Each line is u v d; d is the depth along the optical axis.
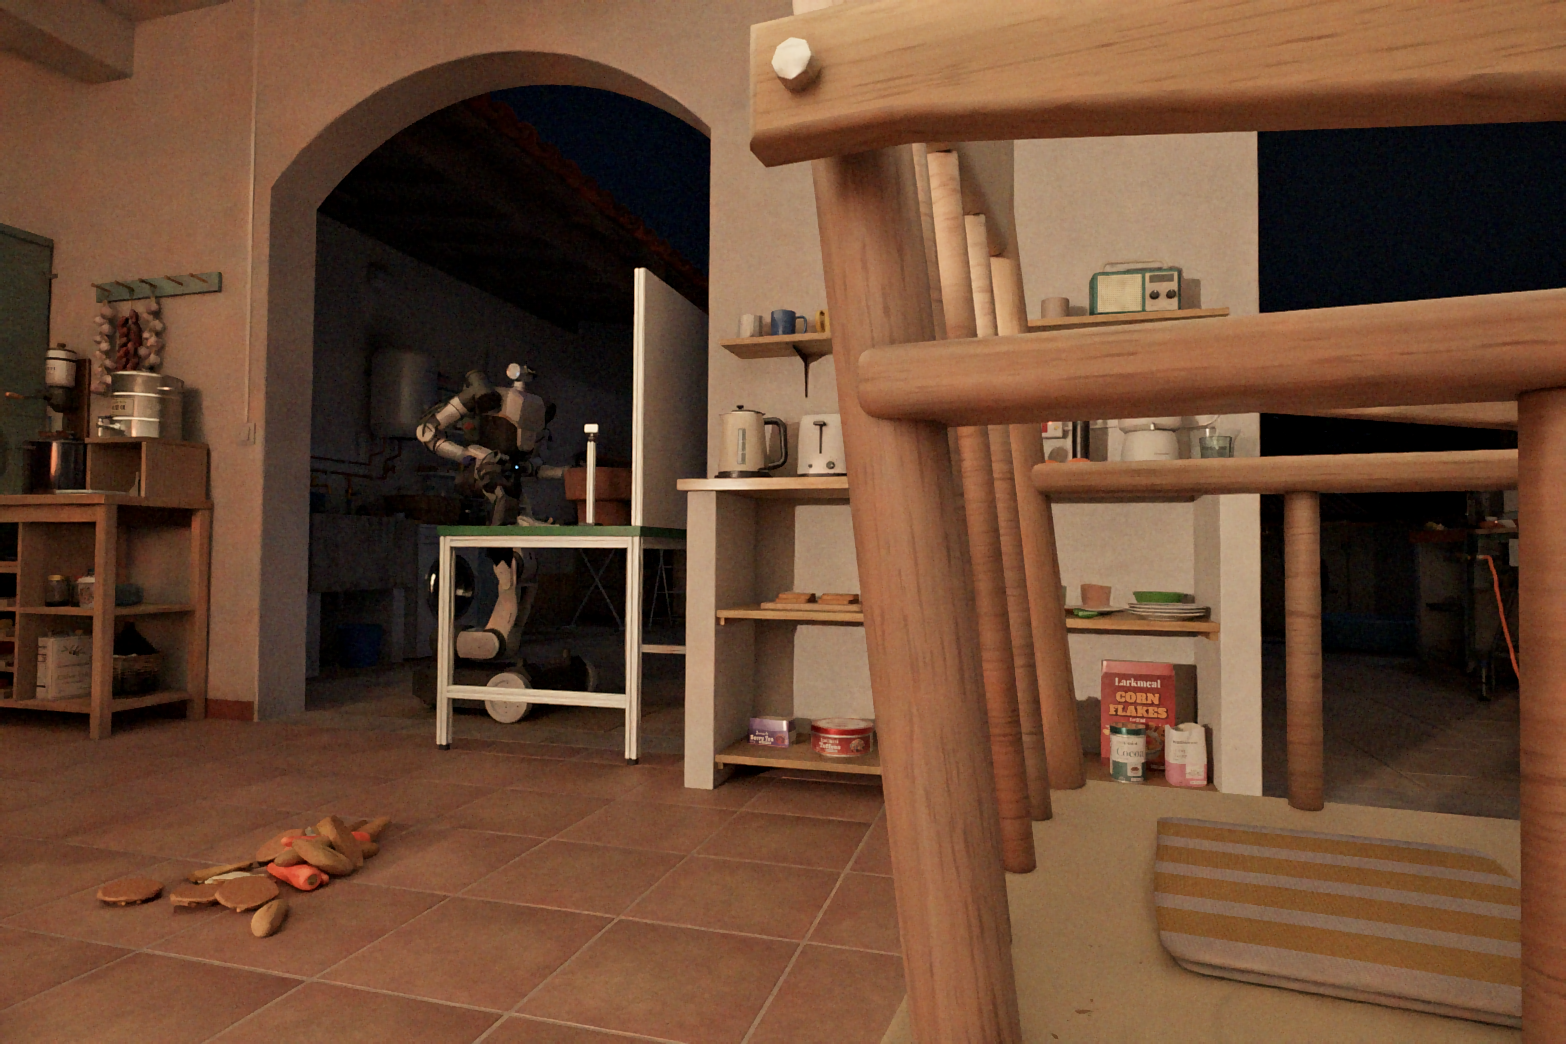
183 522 3.552
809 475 2.516
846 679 2.829
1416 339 0.171
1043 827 0.412
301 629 3.697
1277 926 0.284
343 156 3.647
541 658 5.592
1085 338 0.195
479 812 2.298
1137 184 2.630
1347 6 0.162
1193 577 2.555
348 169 3.718
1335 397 0.185
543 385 7.941
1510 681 4.894
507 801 2.401
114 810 2.292
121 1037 1.231
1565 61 0.150
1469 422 0.447
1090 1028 0.237
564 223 5.229
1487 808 2.408
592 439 2.912
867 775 2.713
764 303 2.945
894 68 0.194
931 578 0.216
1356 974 0.252
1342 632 6.346
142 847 2.010
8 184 3.954
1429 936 0.278
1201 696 2.430
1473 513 5.176
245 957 1.474
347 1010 1.307
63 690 3.314
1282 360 0.179
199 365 3.615
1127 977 0.266
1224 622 2.176
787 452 2.714
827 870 1.901
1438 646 5.720
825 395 2.877
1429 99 0.159
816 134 0.203
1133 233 2.629
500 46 3.261
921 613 0.216
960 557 0.224
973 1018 0.209
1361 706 4.038
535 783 2.590
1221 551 2.183
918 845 0.214
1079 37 0.180
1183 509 2.568
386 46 3.403
